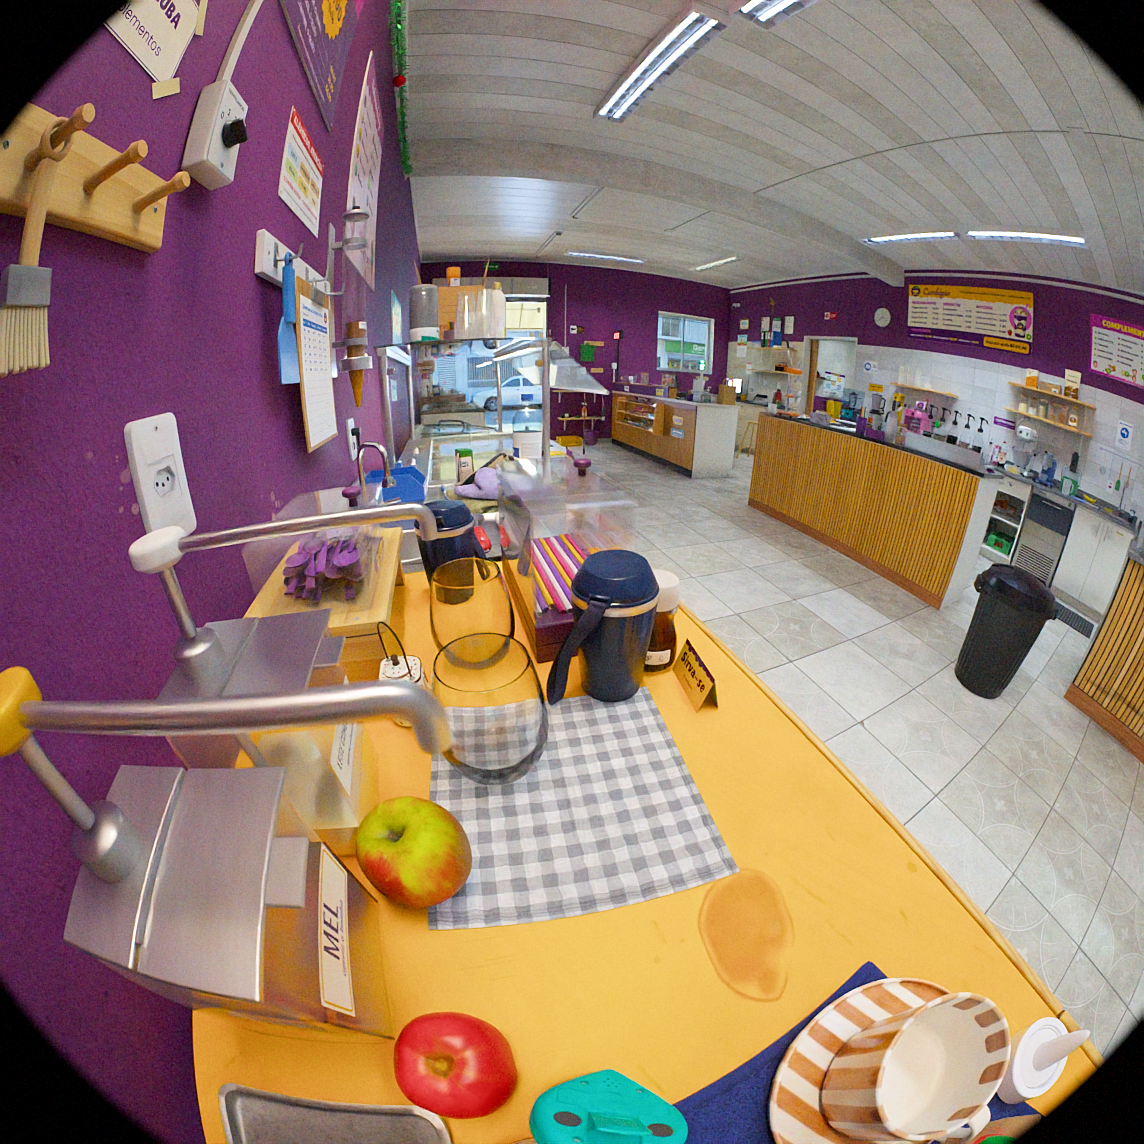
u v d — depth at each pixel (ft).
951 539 6.736
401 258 7.903
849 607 7.437
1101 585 5.788
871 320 13.921
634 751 1.131
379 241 4.648
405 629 1.660
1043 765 3.190
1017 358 8.311
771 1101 0.251
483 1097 0.256
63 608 0.413
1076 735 3.359
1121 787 2.104
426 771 1.036
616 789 1.009
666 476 16.571
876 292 13.172
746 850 0.822
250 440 1.453
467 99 4.876
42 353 0.236
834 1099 0.199
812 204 8.712
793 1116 0.210
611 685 1.270
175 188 0.412
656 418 17.533
